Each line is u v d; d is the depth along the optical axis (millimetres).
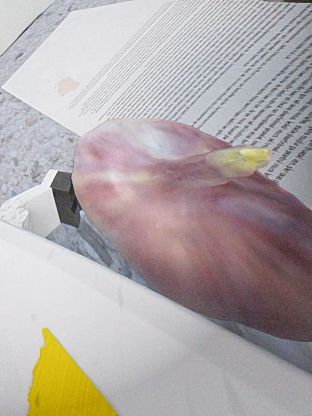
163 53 241
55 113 280
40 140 265
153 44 259
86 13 416
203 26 236
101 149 66
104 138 68
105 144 66
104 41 320
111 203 57
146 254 52
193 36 235
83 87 281
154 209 51
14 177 252
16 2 542
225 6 238
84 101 262
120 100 232
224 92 183
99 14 382
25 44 514
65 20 456
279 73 174
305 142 144
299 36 184
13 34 573
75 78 304
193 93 195
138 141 61
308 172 137
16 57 497
